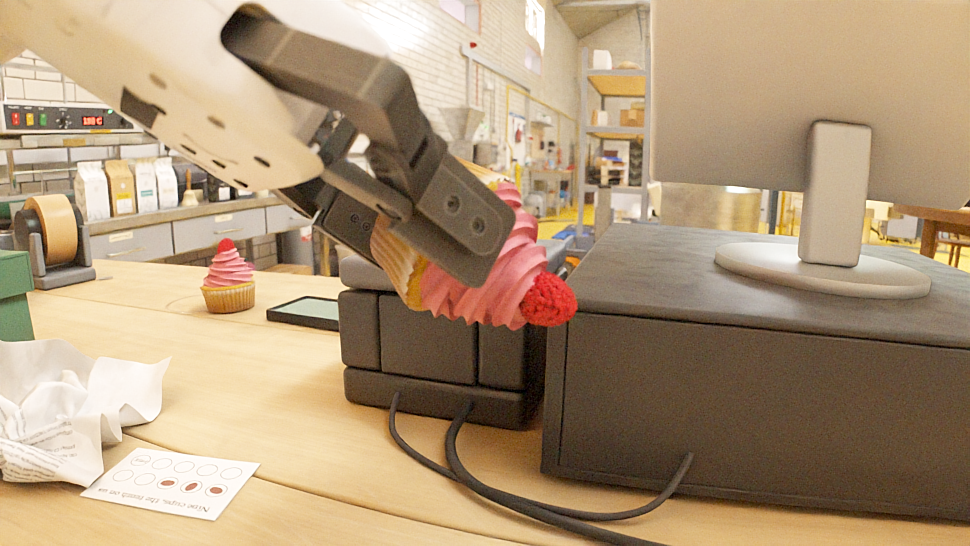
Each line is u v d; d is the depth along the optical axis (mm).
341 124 151
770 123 312
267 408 357
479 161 5867
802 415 229
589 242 3386
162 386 382
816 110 291
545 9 10887
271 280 742
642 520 247
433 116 6012
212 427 326
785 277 288
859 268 310
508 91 8544
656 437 254
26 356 316
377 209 163
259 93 124
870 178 328
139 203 1891
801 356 224
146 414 333
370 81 115
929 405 208
